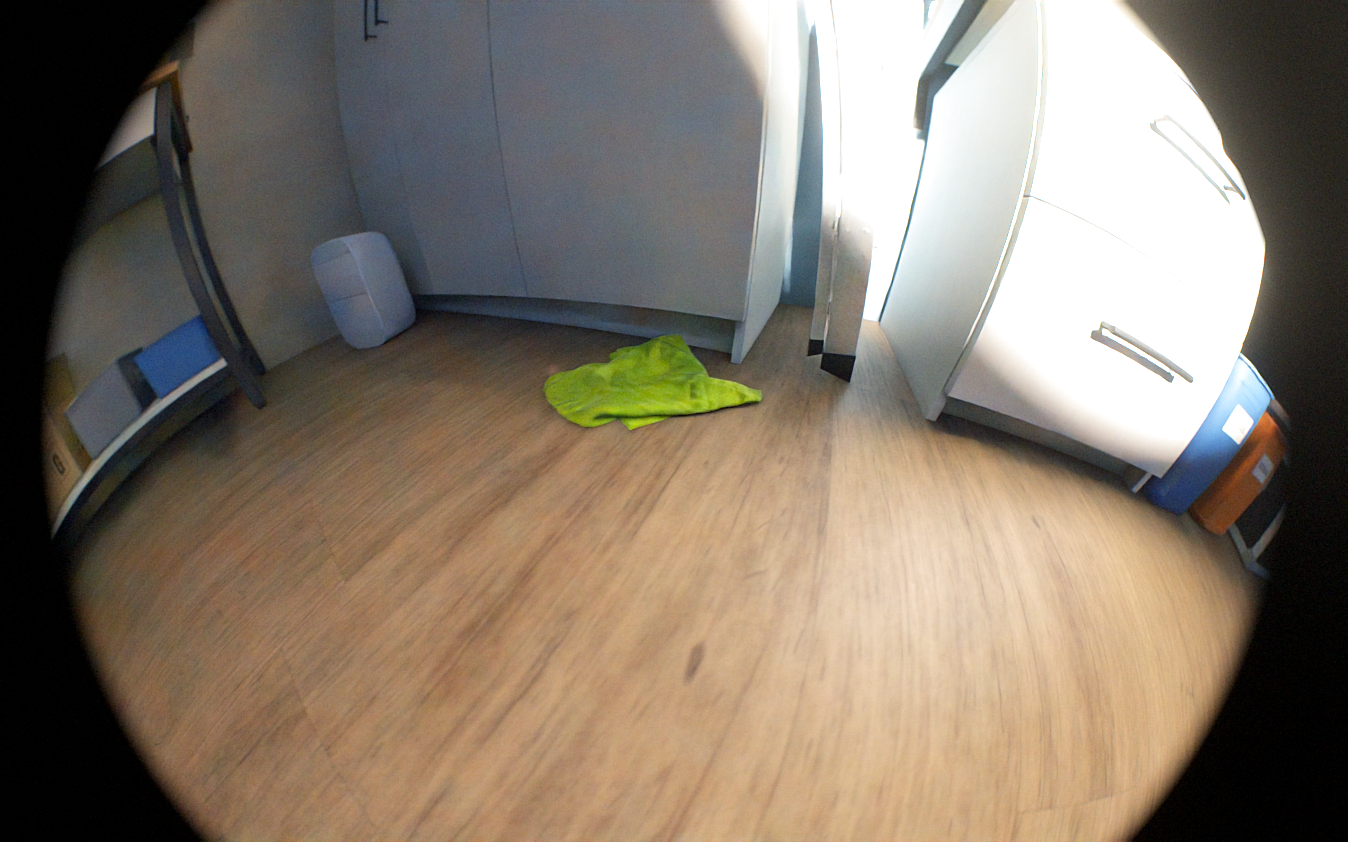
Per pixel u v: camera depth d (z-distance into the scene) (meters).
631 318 0.588
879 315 0.742
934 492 0.259
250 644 0.105
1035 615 0.139
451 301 0.864
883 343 0.607
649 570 0.212
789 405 0.392
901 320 0.546
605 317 0.617
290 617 0.139
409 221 0.645
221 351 0.305
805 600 0.188
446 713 0.123
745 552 0.223
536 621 0.178
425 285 0.785
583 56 0.273
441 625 0.167
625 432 0.347
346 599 0.166
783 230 0.591
